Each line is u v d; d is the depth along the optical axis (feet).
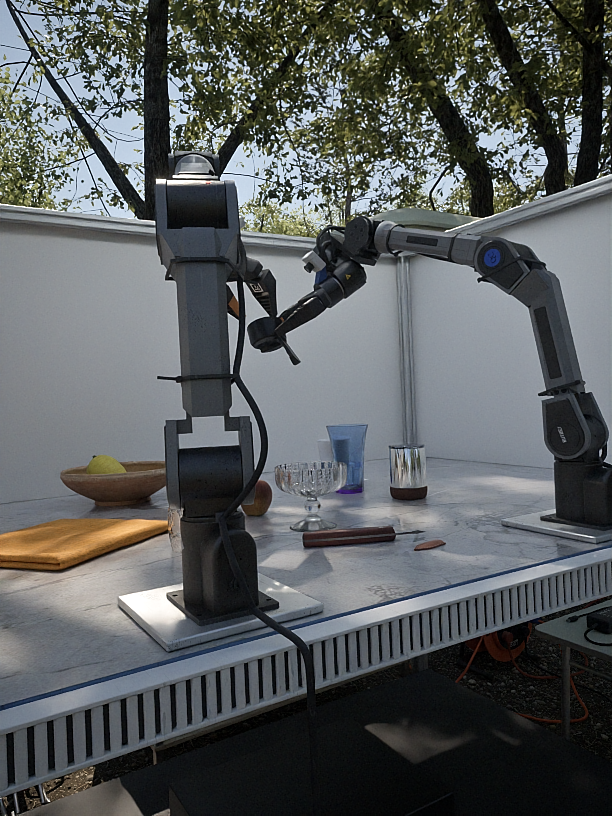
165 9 26.957
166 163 28.629
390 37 31.997
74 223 4.781
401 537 2.986
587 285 4.788
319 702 7.464
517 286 3.095
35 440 4.727
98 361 4.960
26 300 4.701
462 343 5.887
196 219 2.182
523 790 4.517
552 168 30.226
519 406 5.371
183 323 2.043
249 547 1.964
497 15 27.027
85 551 2.803
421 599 2.134
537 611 2.332
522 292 3.096
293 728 5.438
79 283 4.891
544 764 4.808
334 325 6.093
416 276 6.374
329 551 2.783
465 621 2.145
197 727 1.654
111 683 1.616
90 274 4.933
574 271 4.874
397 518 3.425
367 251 3.834
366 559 2.626
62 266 4.830
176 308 5.285
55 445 4.797
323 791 3.820
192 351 2.032
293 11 22.133
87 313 4.920
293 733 5.360
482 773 4.721
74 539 3.037
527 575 2.354
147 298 5.160
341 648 1.888
